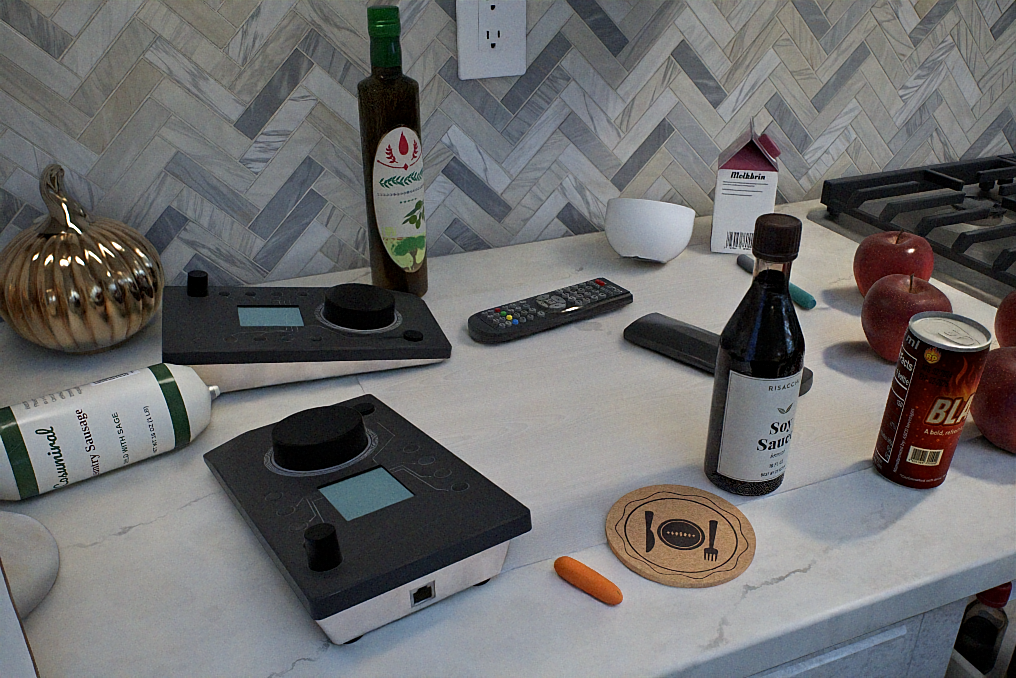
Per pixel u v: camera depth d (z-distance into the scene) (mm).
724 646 520
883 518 624
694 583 560
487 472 671
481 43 964
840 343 857
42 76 825
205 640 525
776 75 1134
